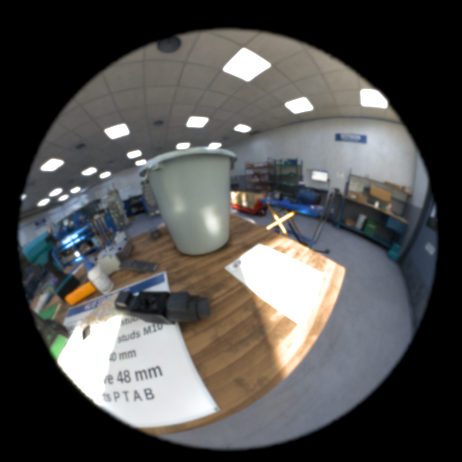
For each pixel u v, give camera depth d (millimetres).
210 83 761
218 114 1901
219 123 2432
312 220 2572
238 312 166
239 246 341
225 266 270
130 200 5207
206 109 1604
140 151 2948
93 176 2523
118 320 125
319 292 166
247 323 146
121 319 129
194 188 204
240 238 383
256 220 2752
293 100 1019
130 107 695
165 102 1000
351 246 1389
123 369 51
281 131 2501
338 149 1448
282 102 1190
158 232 441
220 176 224
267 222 2596
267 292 193
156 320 129
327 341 451
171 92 779
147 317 122
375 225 1123
